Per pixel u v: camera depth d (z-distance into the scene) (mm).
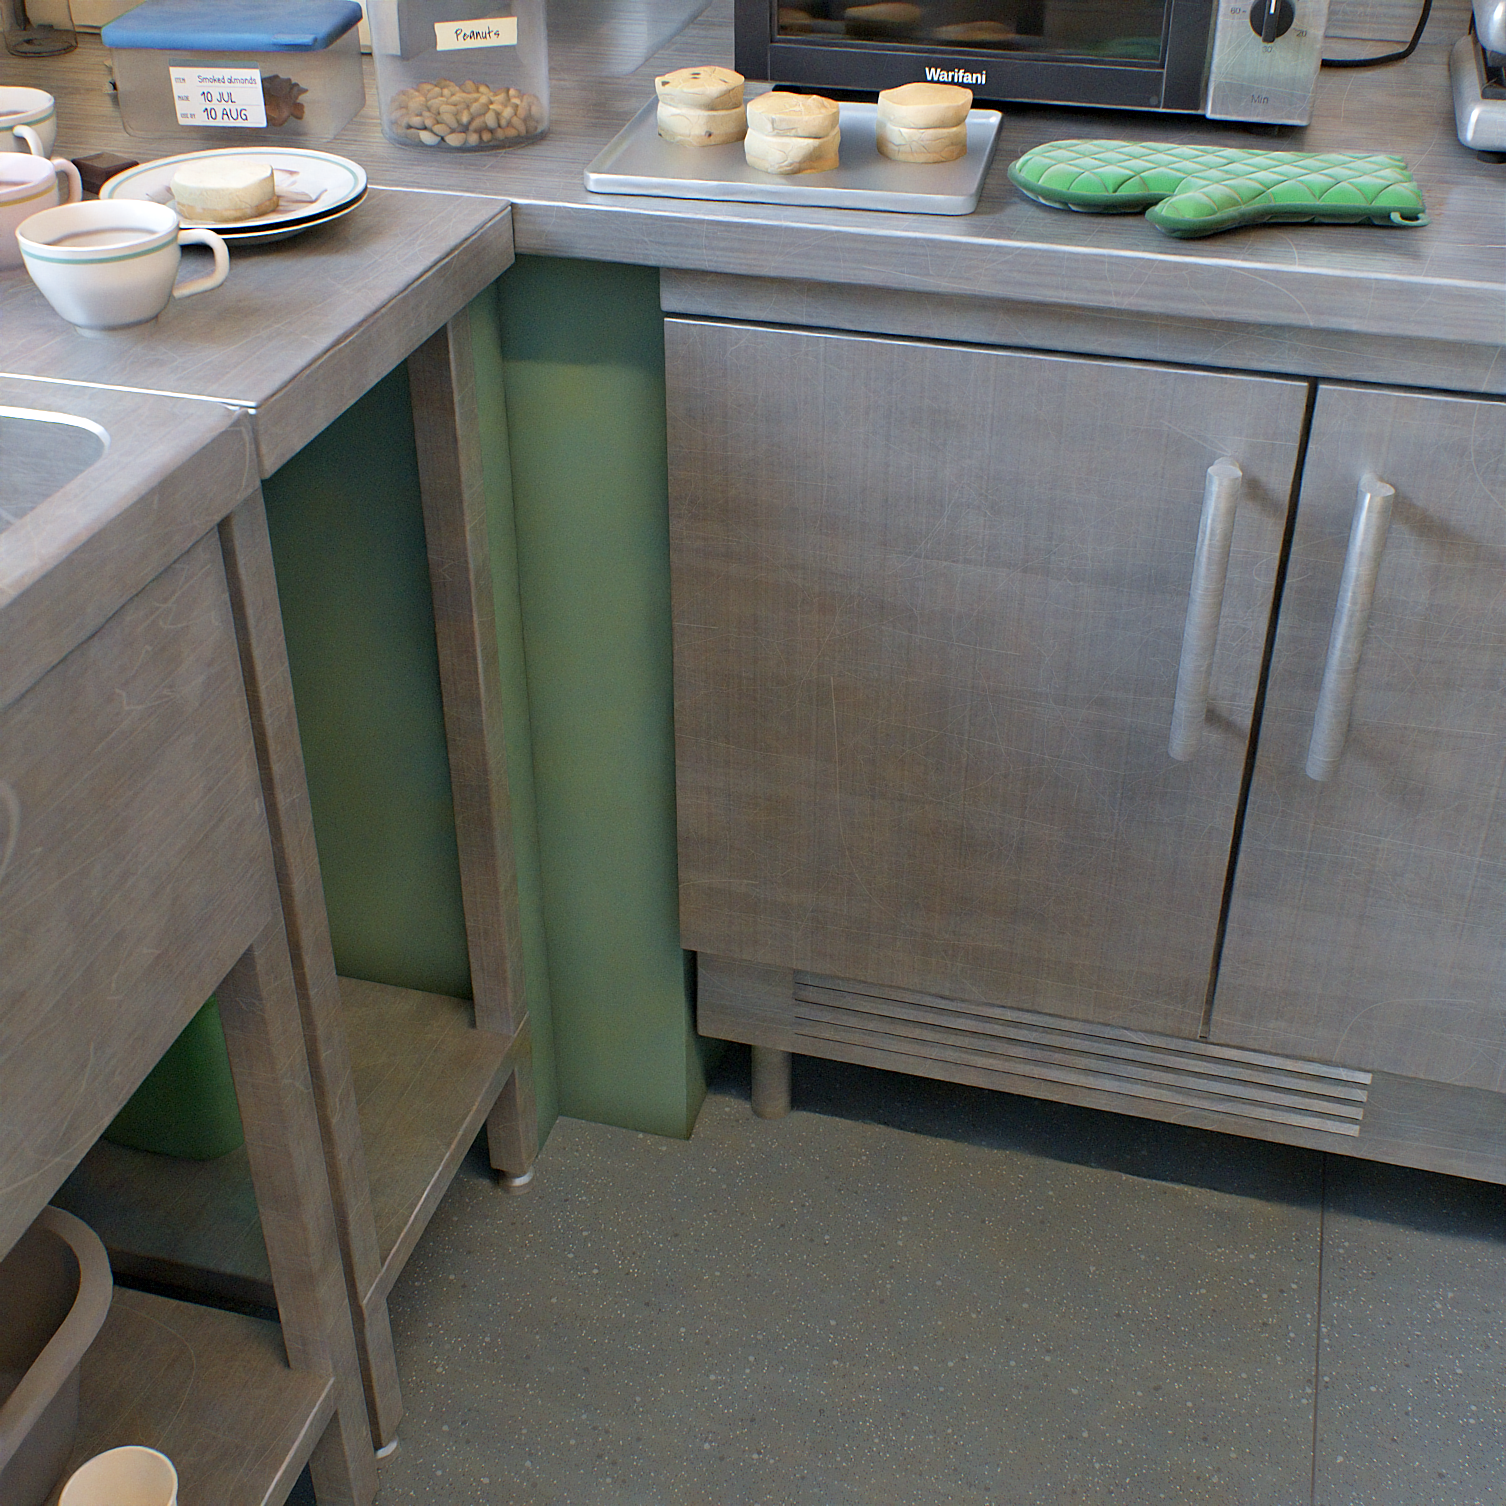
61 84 1555
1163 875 1492
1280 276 1197
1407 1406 1584
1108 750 1445
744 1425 1567
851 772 1519
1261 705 1447
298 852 1206
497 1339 1640
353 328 1104
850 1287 1688
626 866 1675
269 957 1166
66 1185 1517
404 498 1460
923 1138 1842
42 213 1088
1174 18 1379
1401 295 1184
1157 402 1291
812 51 1460
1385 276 1181
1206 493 1257
